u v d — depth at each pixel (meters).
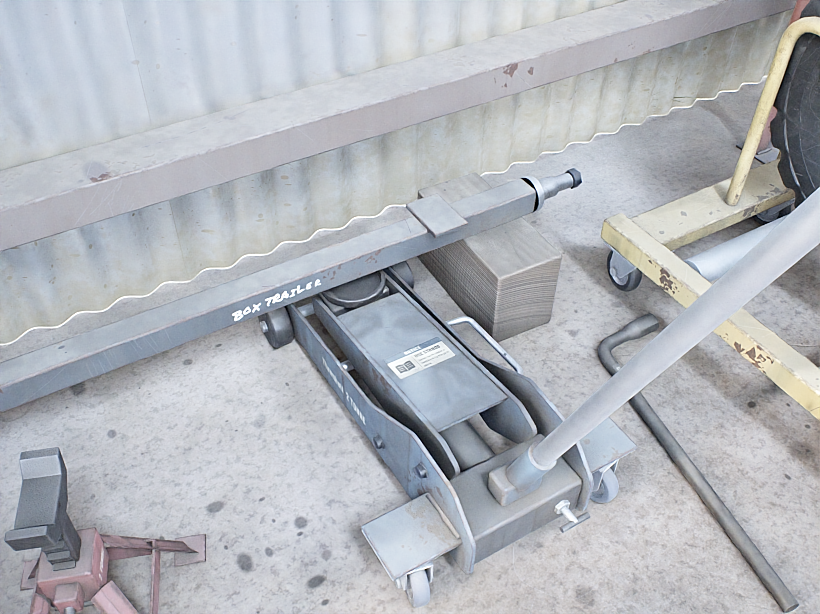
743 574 1.051
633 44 1.515
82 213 1.144
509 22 1.470
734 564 1.061
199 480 1.146
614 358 1.297
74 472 1.154
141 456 1.175
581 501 1.043
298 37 1.276
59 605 0.835
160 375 1.286
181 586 1.032
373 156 1.489
